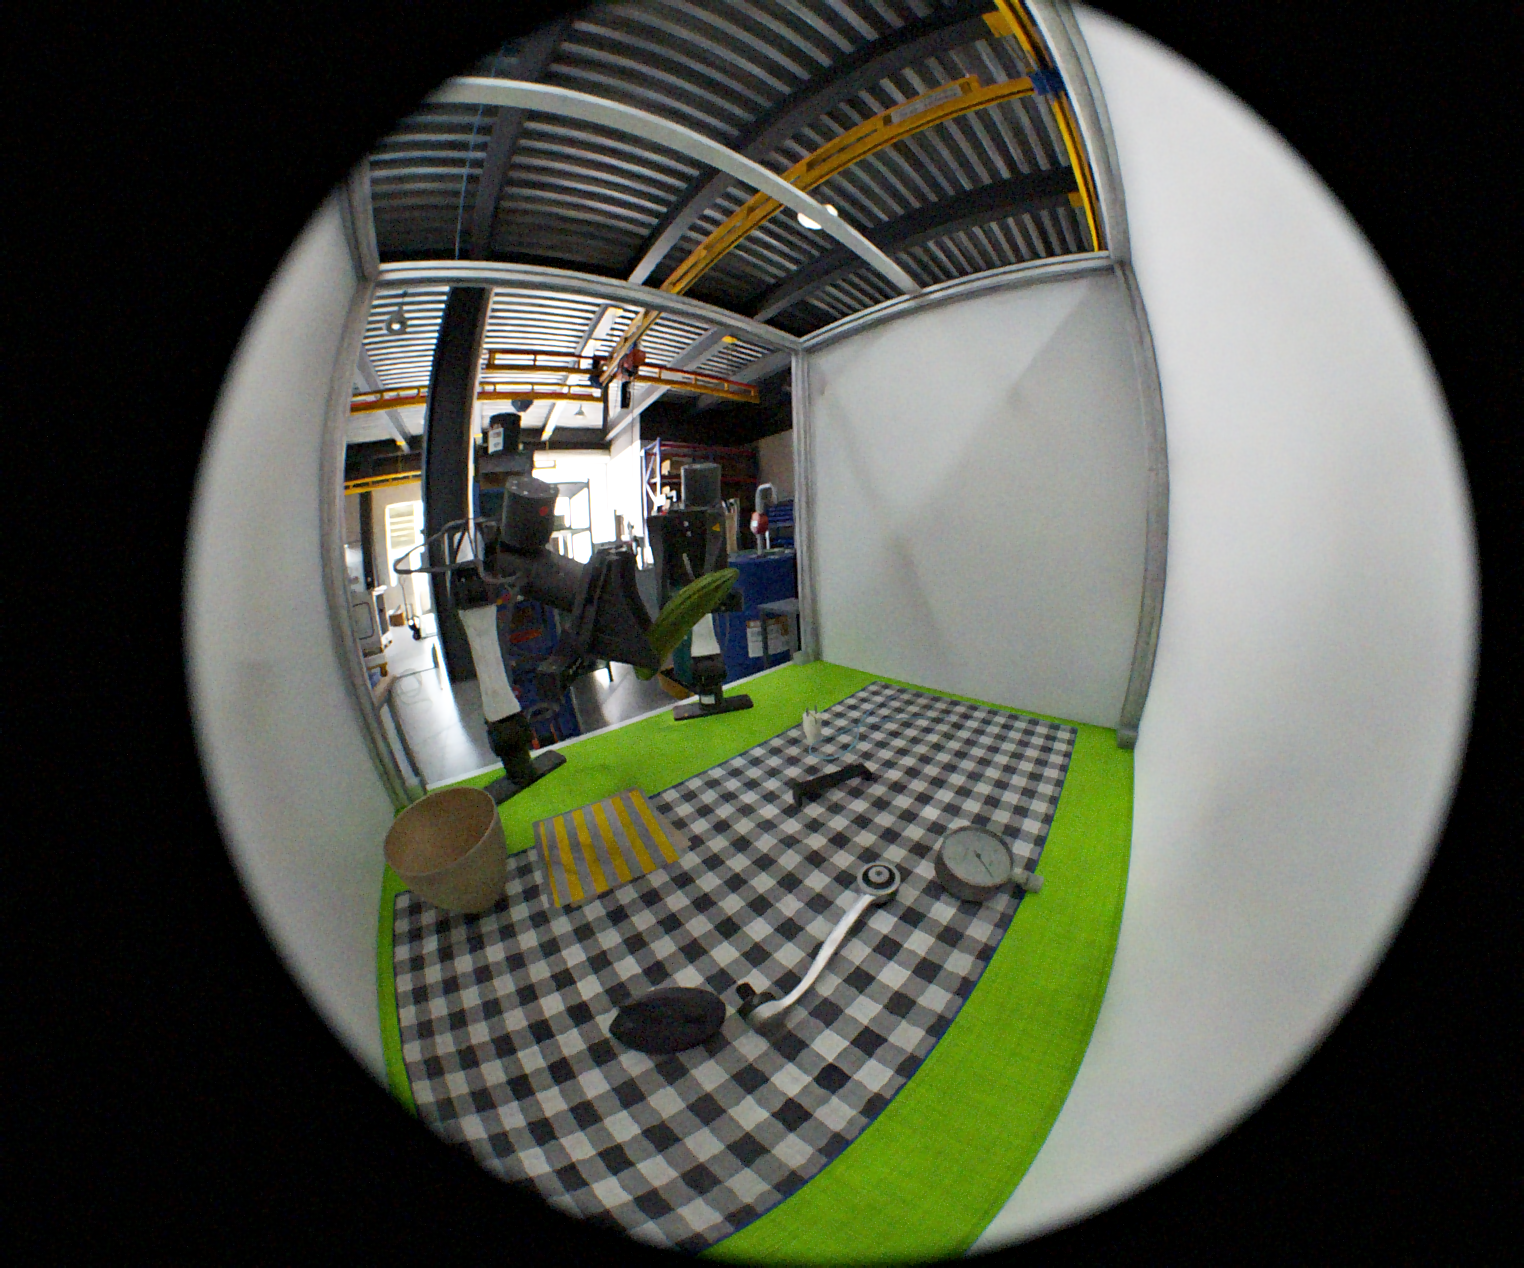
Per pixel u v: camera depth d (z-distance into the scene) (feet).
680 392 28.107
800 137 5.753
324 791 0.474
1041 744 2.144
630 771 2.002
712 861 1.383
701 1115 0.357
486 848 0.837
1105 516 2.021
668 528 1.485
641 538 14.534
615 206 7.139
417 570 0.823
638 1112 0.315
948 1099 0.411
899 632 3.301
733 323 2.637
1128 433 1.786
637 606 1.280
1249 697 0.495
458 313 6.241
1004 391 2.276
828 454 3.453
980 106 2.126
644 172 5.956
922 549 3.005
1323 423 0.193
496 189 3.364
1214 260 0.346
